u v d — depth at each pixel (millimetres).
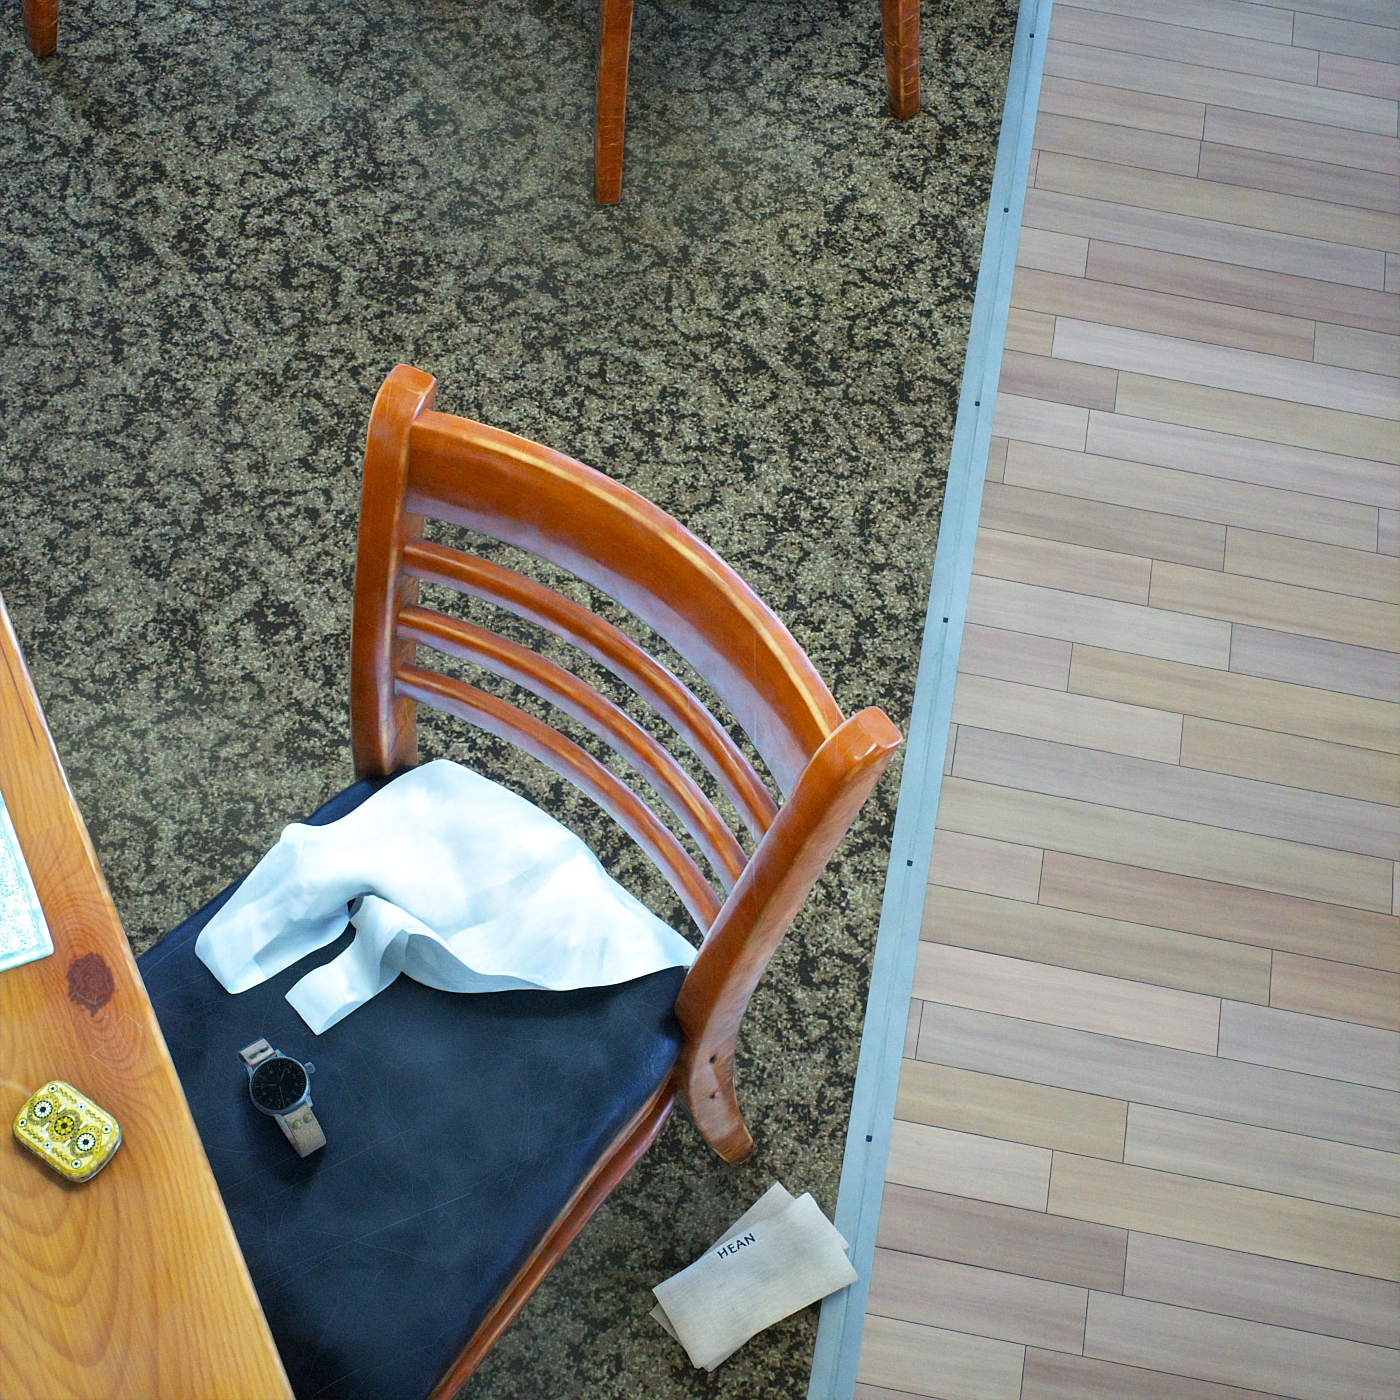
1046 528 2469
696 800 1555
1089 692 2372
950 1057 2167
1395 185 2743
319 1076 1628
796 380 2544
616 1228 2066
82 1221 1293
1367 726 2373
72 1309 1269
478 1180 1600
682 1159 2102
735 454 2490
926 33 2816
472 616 2370
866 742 1368
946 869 2263
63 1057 1339
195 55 2723
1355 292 2658
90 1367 1254
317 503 2425
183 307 2540
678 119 2721
